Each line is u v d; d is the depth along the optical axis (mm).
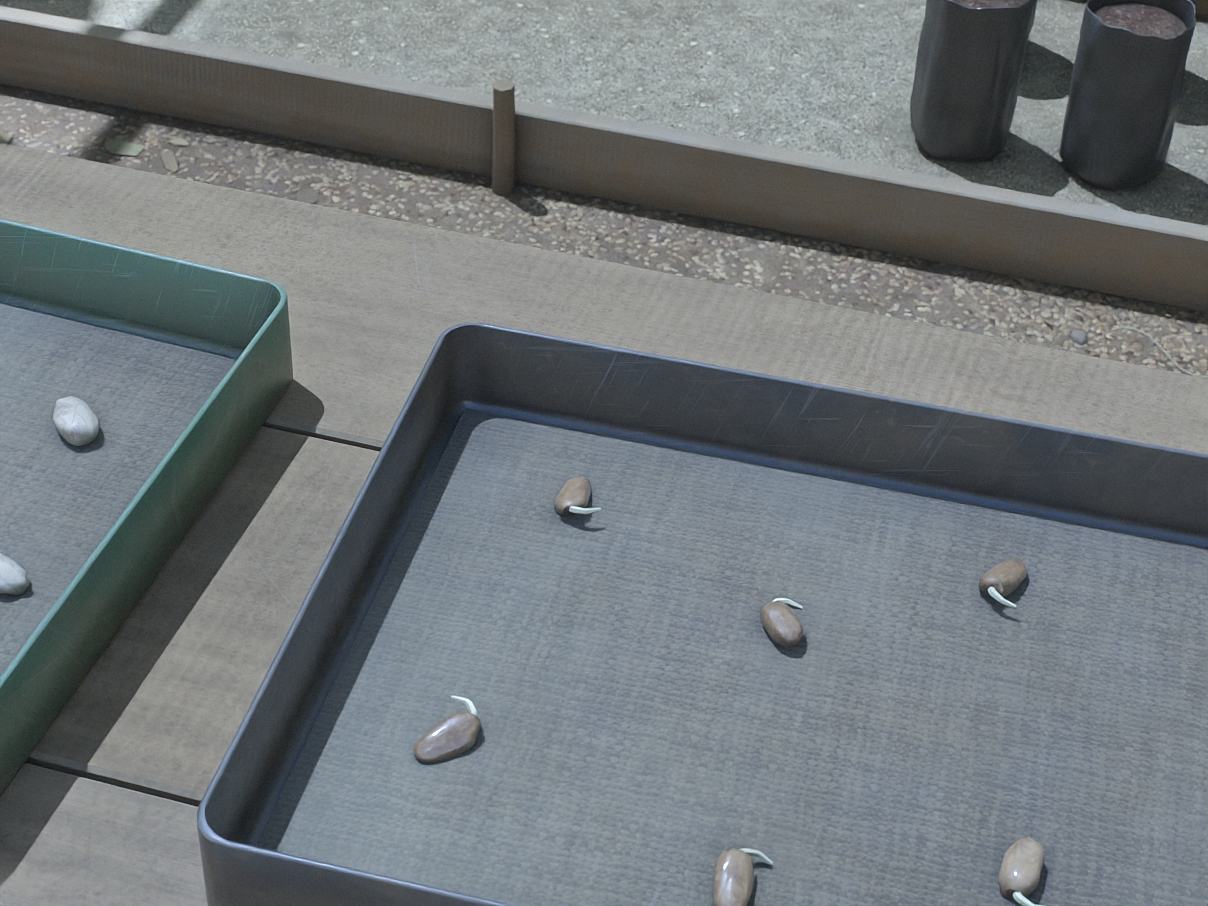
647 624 879
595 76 2501
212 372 992
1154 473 917
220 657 871
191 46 2446
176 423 964
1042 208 2256
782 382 935
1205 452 986
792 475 951
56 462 942
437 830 797
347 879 731
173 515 901
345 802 805
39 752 831
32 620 871
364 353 1021
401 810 803
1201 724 848
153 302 1006
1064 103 2488
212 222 1098
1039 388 1017
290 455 965
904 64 2542
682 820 804
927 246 2322
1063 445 919
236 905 756
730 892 770
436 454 960
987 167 2383
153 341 1008
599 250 2330
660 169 2357
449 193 2402
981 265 2318
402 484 925
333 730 832
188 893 783
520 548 911
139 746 835
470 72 2499
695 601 890
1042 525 931
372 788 811
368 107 2415
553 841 794
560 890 778
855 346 1037
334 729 832
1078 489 932
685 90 2484
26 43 2494
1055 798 817
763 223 2363
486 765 821
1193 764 832
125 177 1126
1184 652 877
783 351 1032
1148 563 916
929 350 1036
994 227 2285
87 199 1110
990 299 2285
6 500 923
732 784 817
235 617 889
